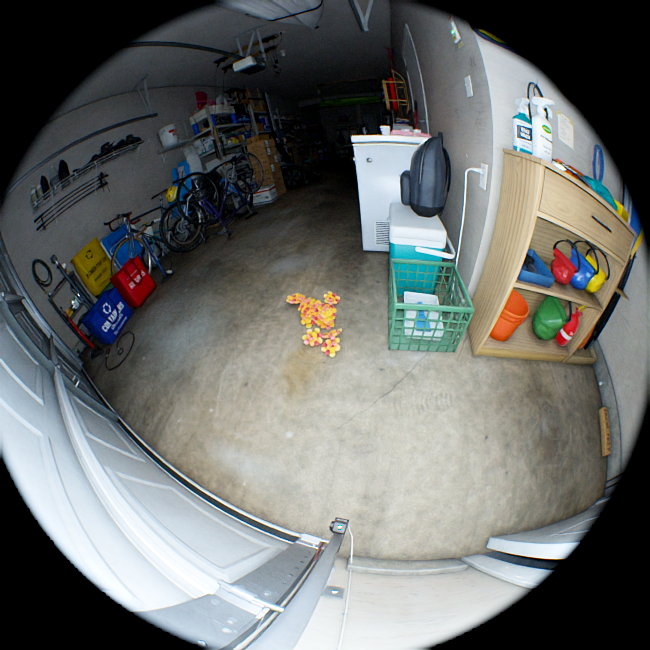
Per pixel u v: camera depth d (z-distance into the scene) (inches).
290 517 21.34
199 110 73.40
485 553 9.84
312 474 25.61
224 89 90.97
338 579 10.07
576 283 15.45
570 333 20.65
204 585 3.64
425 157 26.76
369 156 39.34
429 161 26.89
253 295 55.73
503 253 21.79
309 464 26.71
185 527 11.49
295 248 70.04
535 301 28.09
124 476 13.14
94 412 24.98
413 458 24.45
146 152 67.21
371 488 22.86
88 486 6.18
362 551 16.43
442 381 31.33
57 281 42.23
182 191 81.46
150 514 9.58
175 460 28.02
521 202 14.52
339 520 17.17
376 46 45.90
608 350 13.73
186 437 31.22
